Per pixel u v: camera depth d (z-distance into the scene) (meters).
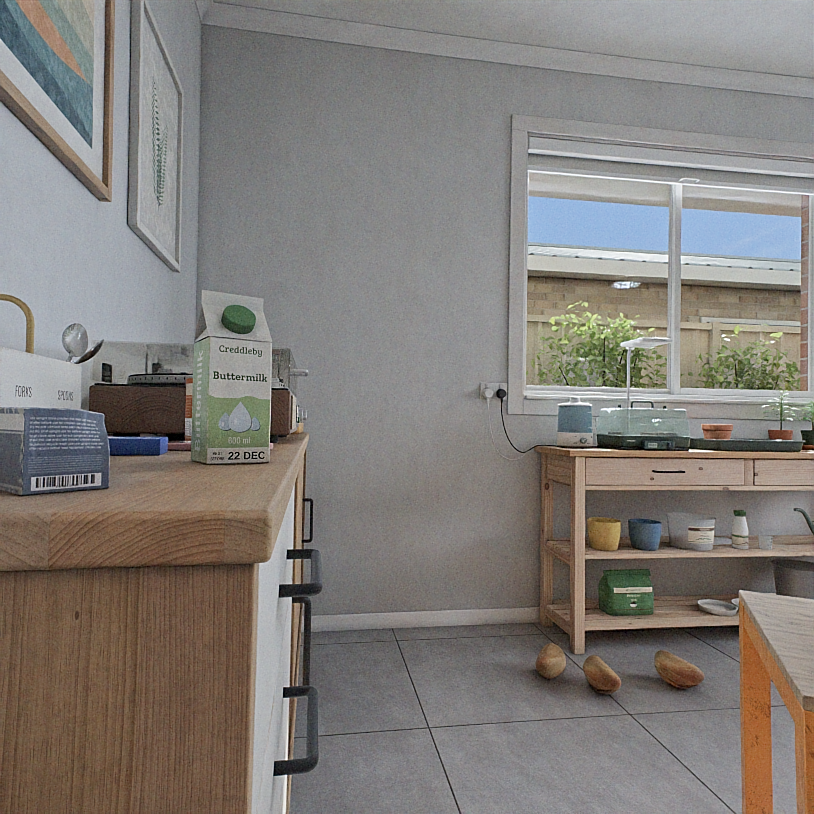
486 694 1.715
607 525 2.098
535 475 2.366
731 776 1.351
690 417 2.476
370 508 2.250
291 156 2.231
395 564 2.261
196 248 2.149
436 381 2.306
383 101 2.297
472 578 2.312
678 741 1.490
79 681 0.256
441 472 2.301
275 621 0.437
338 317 2.247
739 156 2.564
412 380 2.290
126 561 0.253
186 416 0.855
